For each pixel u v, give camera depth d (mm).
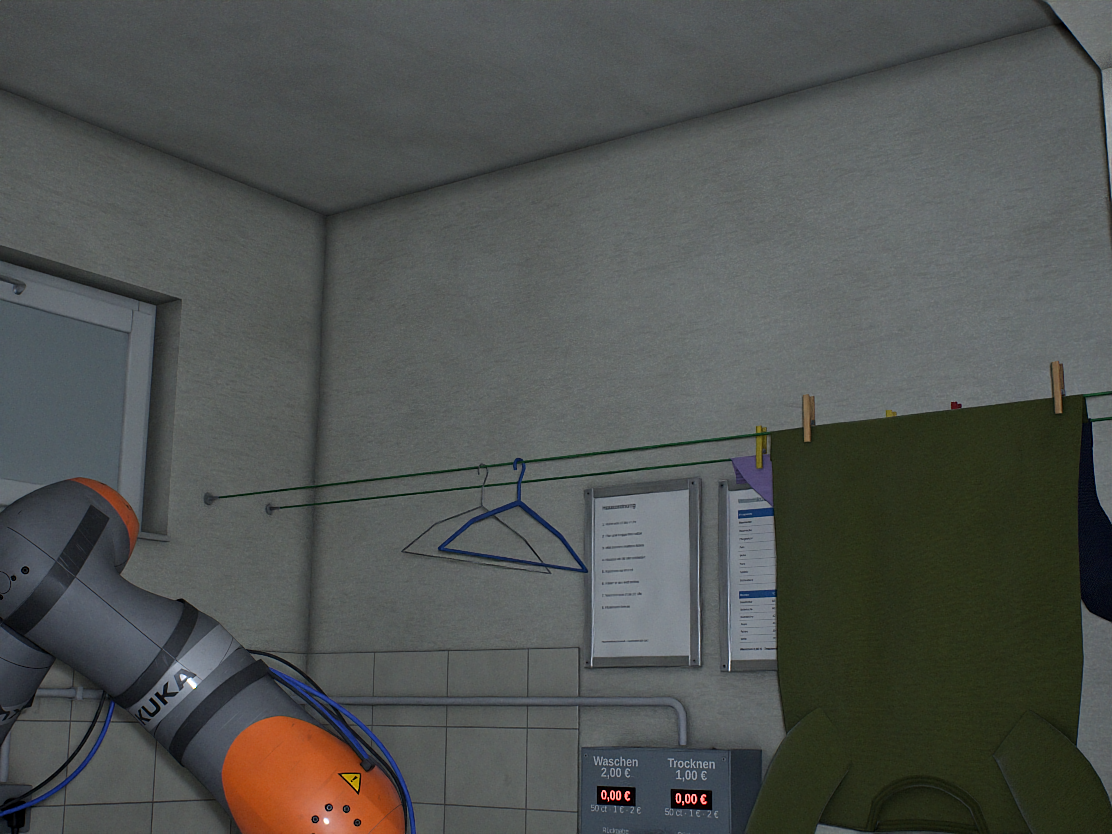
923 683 2012
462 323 3051
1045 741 1897
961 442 2041
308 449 3226
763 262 2642
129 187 2902
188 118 2812
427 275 3134
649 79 2619
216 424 3019
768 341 2607
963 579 2000
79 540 1530
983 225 2402
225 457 3029
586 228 2898
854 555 2096
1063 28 2376
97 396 2857
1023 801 1900
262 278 3171
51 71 2609
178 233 2992
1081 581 2082
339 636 3106
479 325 3022
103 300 2919
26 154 2713
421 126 2840
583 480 2797
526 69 2585
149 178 2946
